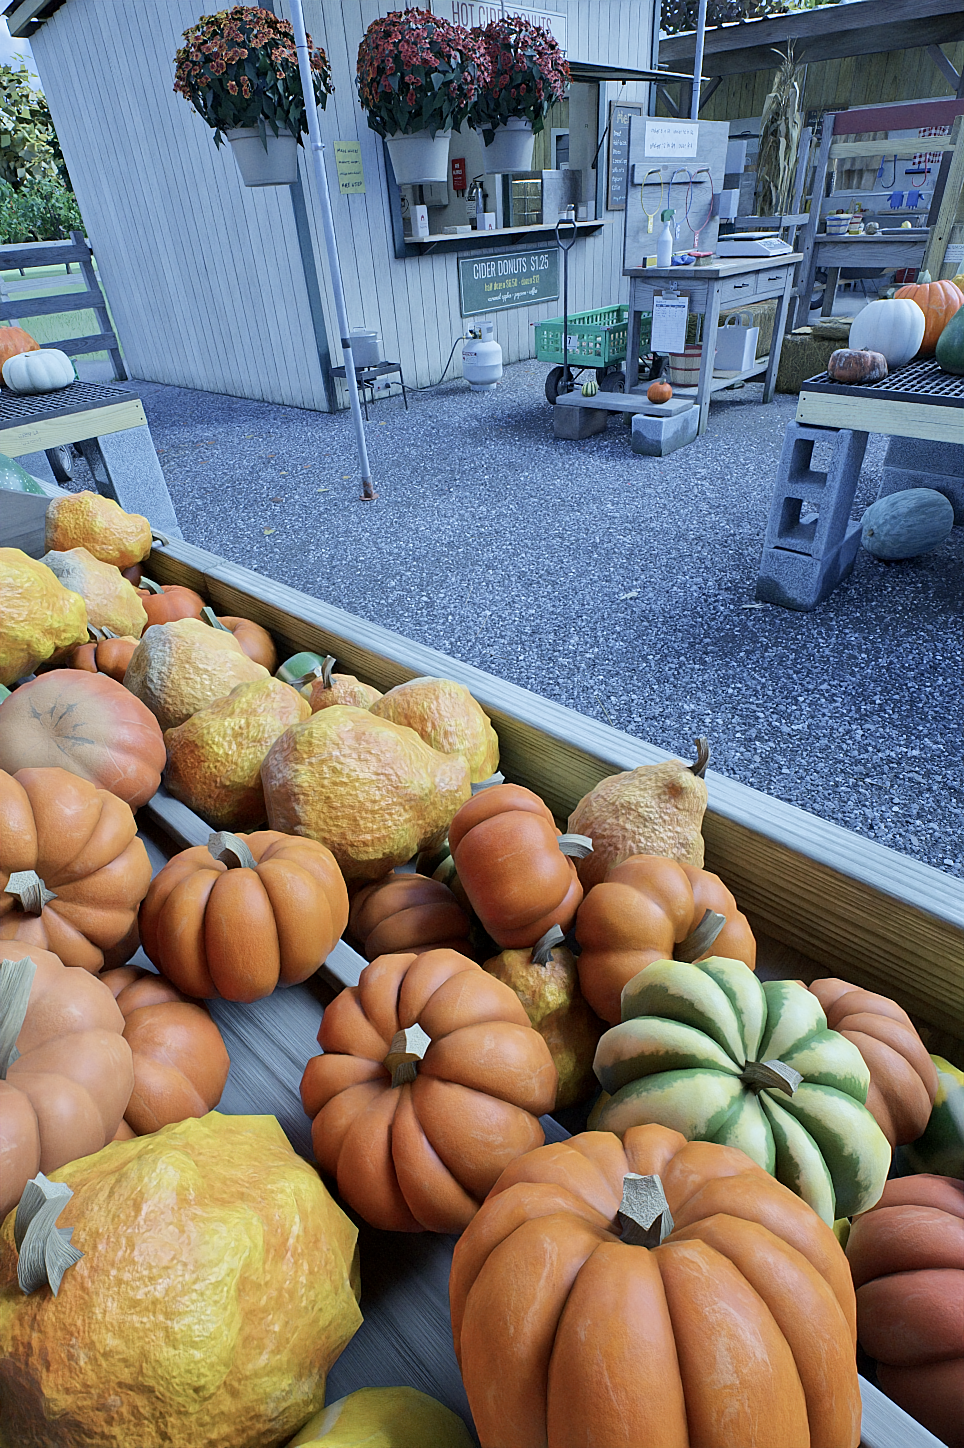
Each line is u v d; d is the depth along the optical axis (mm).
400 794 390
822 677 2086
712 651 2236
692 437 4069
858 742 1830
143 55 4719
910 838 1554
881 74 8630
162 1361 156
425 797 399
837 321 4637
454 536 3125
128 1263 160
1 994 206
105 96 5201
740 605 2475
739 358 4543
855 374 2013
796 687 2047
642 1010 258
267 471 4104
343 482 3846
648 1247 167
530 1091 233
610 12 5747
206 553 842
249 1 3934
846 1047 232
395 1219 224
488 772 518
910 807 1637
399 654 624
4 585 480
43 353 2691
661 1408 130
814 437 2114
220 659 522
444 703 507
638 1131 197
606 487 3546
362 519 3373
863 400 2000
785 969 441
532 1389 142
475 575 2792
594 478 3676
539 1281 150
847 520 2330
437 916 378
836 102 9051
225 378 5885
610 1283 144
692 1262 149
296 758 380
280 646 753
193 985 288
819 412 2092
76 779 280
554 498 3456
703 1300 142
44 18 5479
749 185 8128
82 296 6428
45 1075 209
